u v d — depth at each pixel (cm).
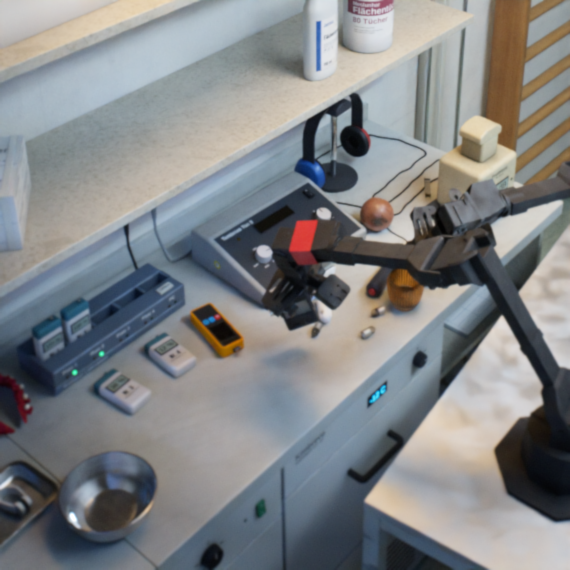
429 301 207.3
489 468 165.9
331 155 242.8
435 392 219.6
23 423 178.2
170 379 187.7
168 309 201.3
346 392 185.1
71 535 158.3
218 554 166.7
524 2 298.1
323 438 186.5
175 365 187.7
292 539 189.1
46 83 186.3
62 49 145.6
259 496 174.9
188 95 201.7
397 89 282.3
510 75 310.8
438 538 154.2
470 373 184.7
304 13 201.0
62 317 186.3
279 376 188.5
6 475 166.8
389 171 249.7
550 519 157.3
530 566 150.1
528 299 202.8
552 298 203.1
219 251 209.1
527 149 363.6
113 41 195.8
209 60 215.2
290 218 220.2
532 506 158.9
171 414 180.2
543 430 162.6
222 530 168.9
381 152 257.4
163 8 158.6
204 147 184.5
